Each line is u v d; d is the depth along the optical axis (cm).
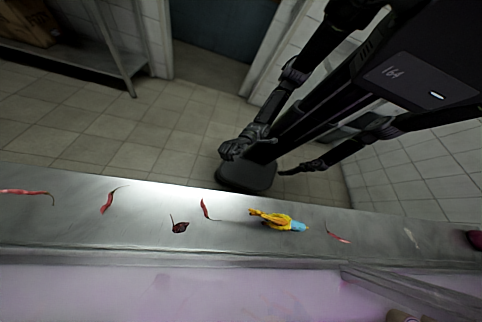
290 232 47.1
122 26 122.3
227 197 46.8
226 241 40.5
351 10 25.4
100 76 143.8
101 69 118.5
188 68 191.9
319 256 44.4
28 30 100.6
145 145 121.8
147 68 157.3
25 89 116.1
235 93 194.4
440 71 25.5
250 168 111.9
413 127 45.5
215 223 41.9
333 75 45.8
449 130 107.9
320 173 165.4
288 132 72.9
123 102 136.5
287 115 64.6
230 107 177.3
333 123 60.9
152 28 121.6
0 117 101.3
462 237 71.0
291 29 112.8
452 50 22.9
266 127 47.5
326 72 96.7
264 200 50.1
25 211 32.0
